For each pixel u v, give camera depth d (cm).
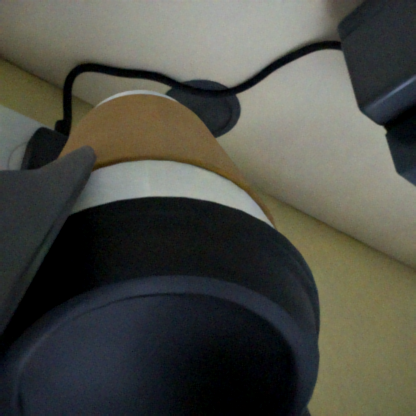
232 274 7.1
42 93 35.7
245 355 8.2
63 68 35.3
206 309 7.6
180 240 7.2
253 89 37.2
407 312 57.3
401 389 48.9
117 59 34.7
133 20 32.1
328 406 40.5
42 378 7.8
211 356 8.1
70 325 7.3
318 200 50.1
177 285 7.0
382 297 55.0
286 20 32.2
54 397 8.0
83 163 8.0
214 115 39.4
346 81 36.7
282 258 8.1
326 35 33.2
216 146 12.0
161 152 9.6
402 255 60.6
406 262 62.2
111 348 7.7
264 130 41.1
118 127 11.3
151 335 7.7
